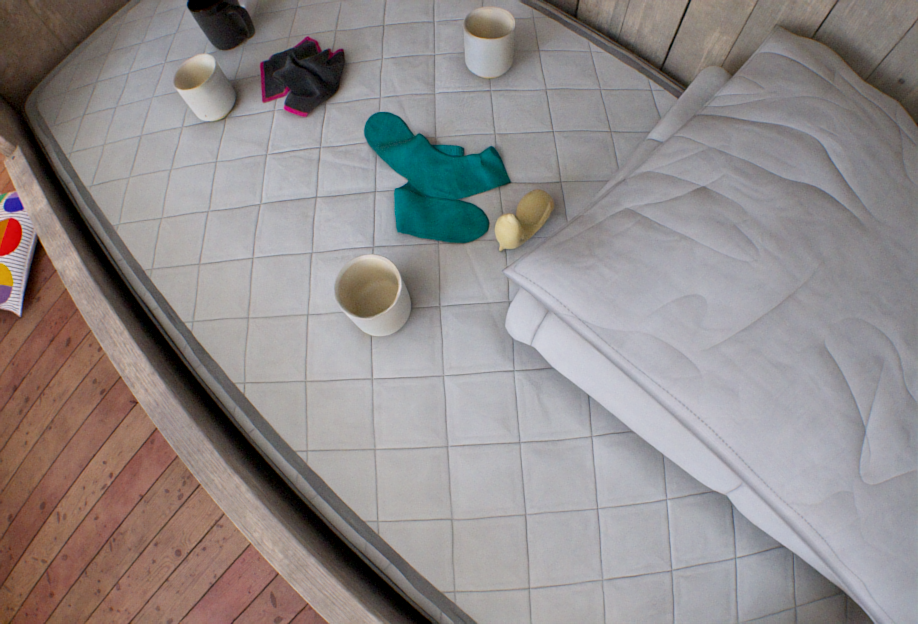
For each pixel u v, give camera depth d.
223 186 0.706
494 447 0.597
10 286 1.347
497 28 0.724
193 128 0.743
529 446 0.597
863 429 0.326
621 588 0.546
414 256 0.669
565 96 0.752
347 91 0.756
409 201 0.676
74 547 1.204
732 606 0.534
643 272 0.392
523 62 0.772
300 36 0.797
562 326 0.539
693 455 0.513
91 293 0.583
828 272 0.355
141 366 0.554
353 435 0.602
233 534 1.242
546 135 0.727
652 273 0.390
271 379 0.622
